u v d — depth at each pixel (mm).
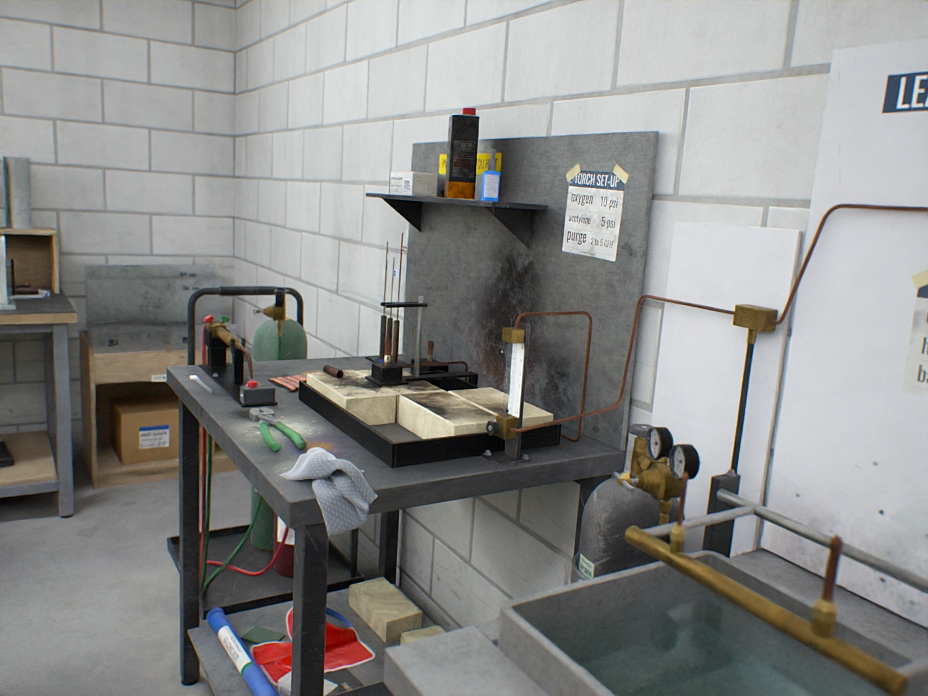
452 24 2072
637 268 1488
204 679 2198
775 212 1248
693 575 877
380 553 2442
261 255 3614
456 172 1828
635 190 1483
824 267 1146
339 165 2774
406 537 2447
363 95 2572
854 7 1122
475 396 1661
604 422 1589
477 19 1965
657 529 981
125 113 3627
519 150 1798
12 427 3642
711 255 1347
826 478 1158
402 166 2355
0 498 3309
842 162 1115
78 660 2247
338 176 2786
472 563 2106
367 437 1461
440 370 2045
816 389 1166
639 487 1217
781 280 1230
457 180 1831
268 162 3461
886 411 1076
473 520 2096
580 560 1356
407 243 2299
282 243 3346
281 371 2041
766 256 1252
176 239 3852
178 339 3565
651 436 1286
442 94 2133
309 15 2957
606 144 1546
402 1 2307
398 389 1678
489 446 1481
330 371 1754
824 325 1150
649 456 1274
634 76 1504
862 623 1050
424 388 1700
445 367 2052
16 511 3194
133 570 2778
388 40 2399
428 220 2184
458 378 1894
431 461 1420
